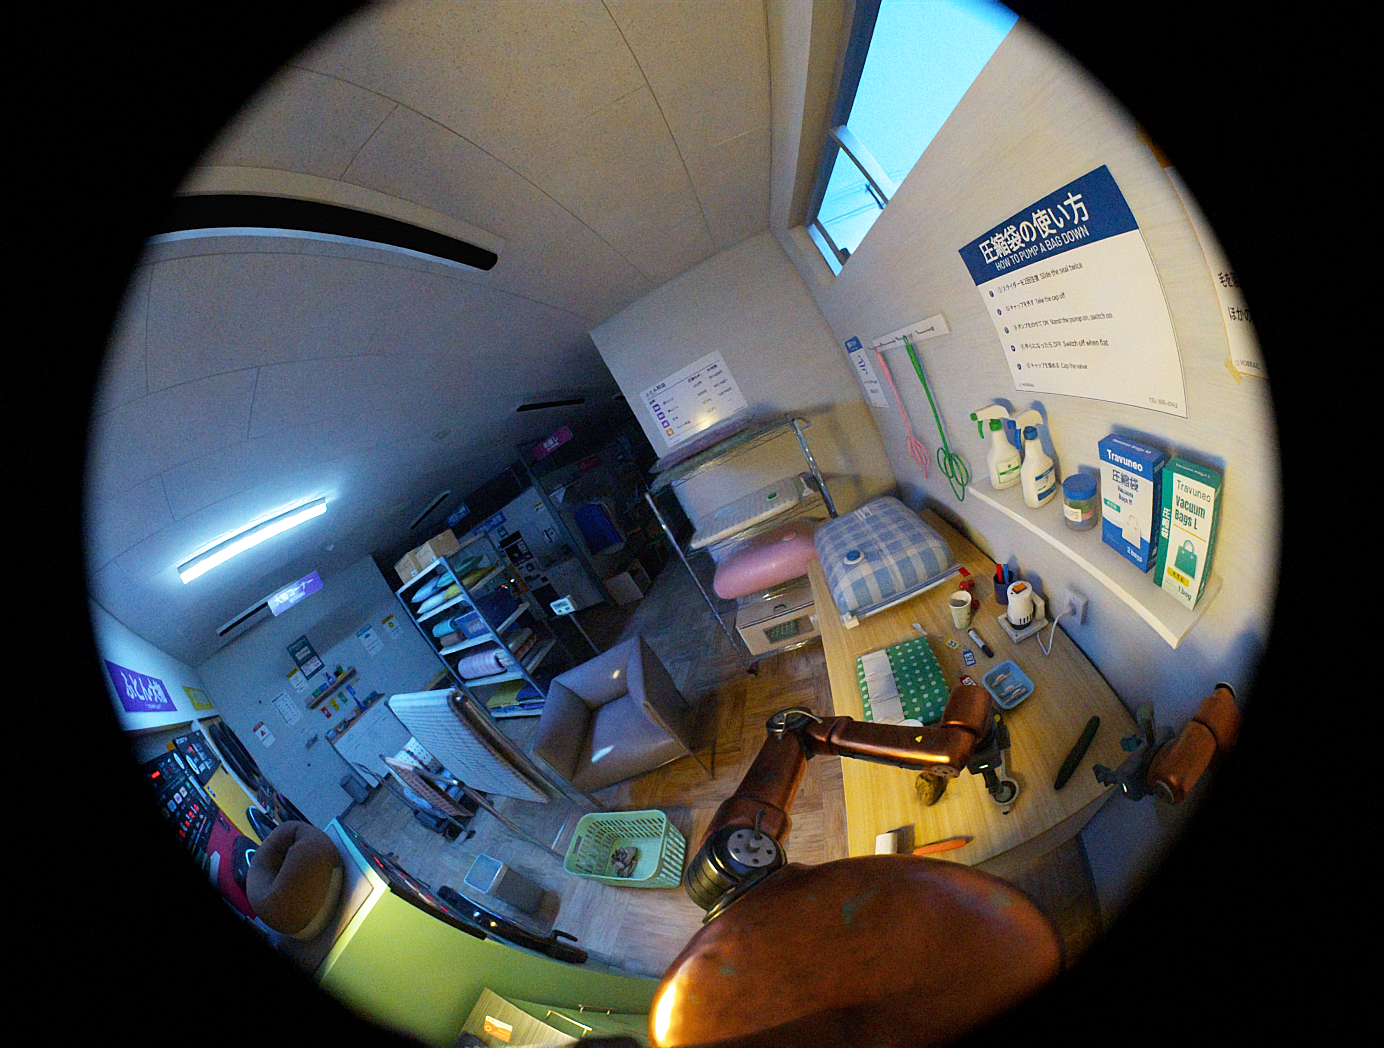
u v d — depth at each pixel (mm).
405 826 1756
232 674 1481
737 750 1717
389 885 261
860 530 1363
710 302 1989
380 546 4231
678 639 3222
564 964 372
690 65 431
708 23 273
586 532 4608
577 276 1436
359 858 316
